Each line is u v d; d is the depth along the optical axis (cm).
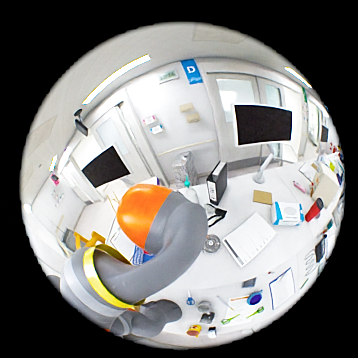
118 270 7.4
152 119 153.9
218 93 120.8
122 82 91.1
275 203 42.4
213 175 57.5
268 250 32.5
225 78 96.8
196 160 222.2
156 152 208.4
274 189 55.2
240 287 36.4
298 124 109.8
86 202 339.0
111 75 52.2
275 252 29.5
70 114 61.0
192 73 98.8
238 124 37.9
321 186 20.3
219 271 35.8
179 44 31.3
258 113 31.9
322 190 19.6
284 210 36.8
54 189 182.9
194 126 171.2
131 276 7.2
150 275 7.9
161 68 89.6
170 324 21.2
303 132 117.6
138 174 231.0
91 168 53.6
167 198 15.3
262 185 61.9
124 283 6.4
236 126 38.8
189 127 172.8
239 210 56.3
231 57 56.6
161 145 197.9
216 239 48.9
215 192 55.7
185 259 10.5
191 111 151.4
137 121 151.4
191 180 183.6
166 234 11.9
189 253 11.0
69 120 72.5
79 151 258.0
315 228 18.3
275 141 40.0
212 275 35.3
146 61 57.7
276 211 39.2
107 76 49.5
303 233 24.4
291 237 28.9
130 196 15.2
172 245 10.2
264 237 37.4
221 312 24.9
